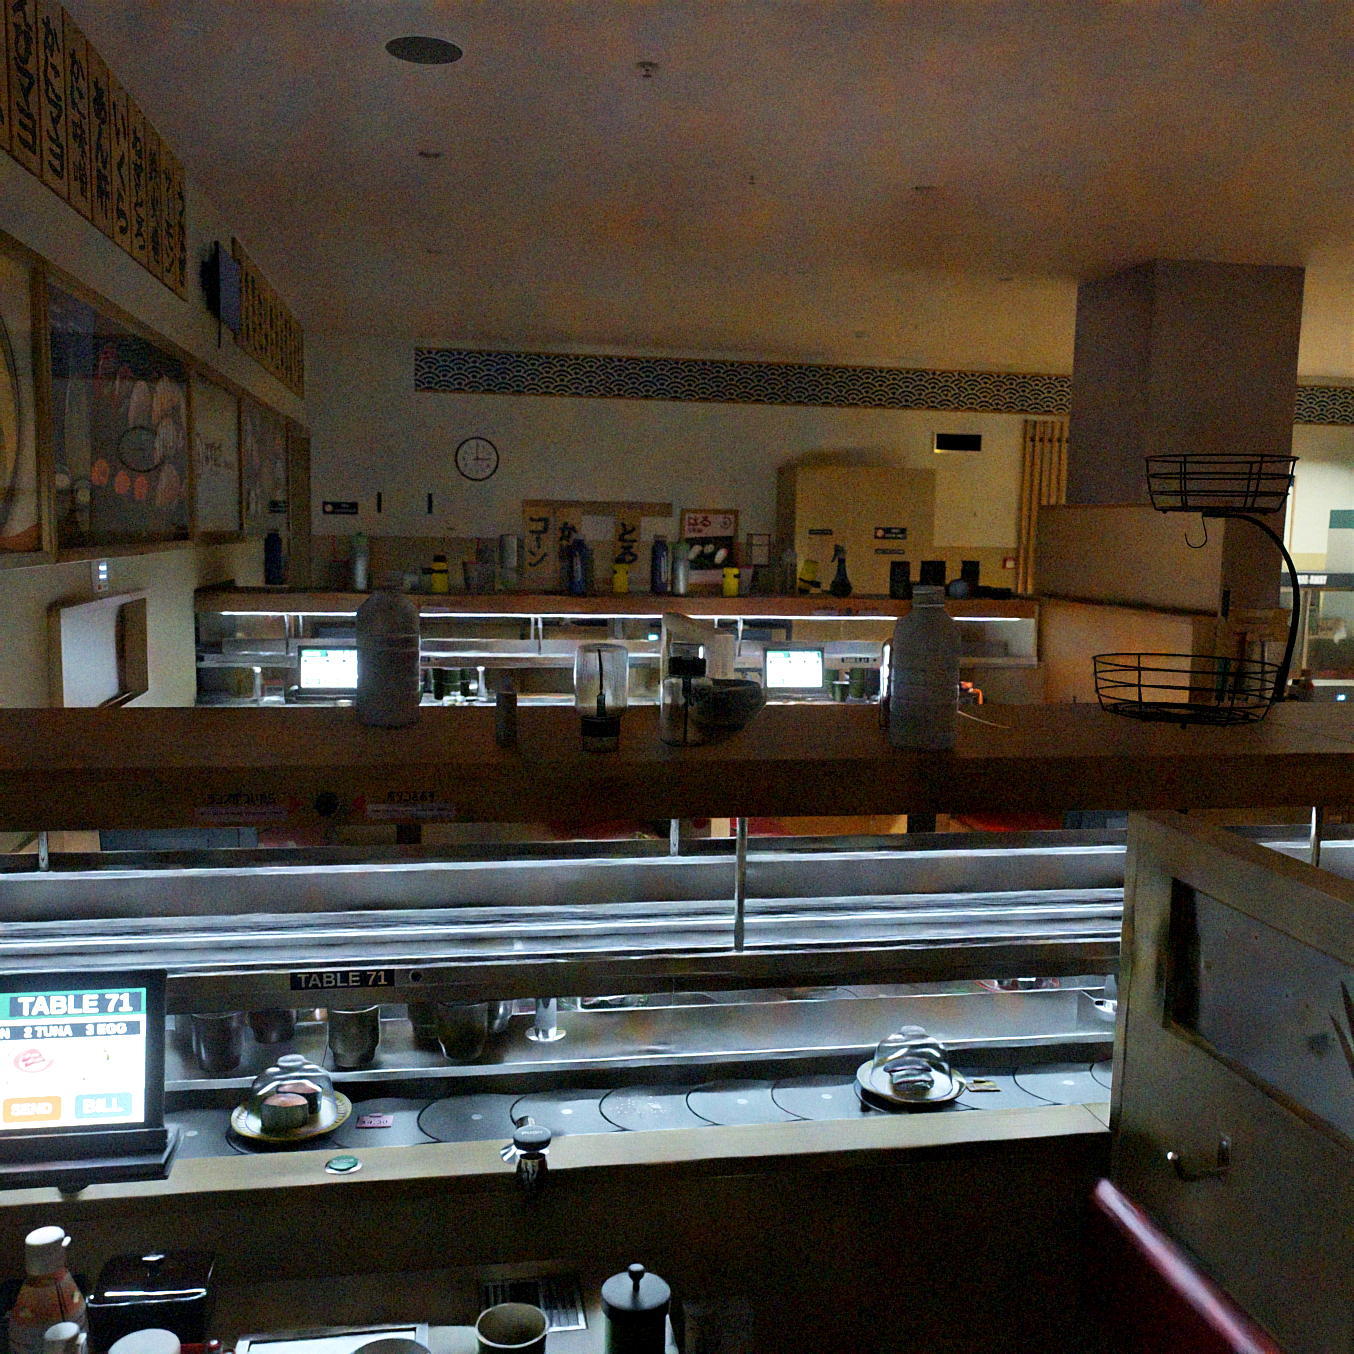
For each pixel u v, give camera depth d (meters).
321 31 3.265
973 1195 1.633
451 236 5.597
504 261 6.113
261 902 1.789
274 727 1.805
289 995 1.514
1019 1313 1.666
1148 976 1.580
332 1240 1.498
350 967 1.594
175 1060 1.777
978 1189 1.633
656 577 5.448
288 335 7.377
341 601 4.998
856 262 5.972
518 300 7.184
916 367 9.315
